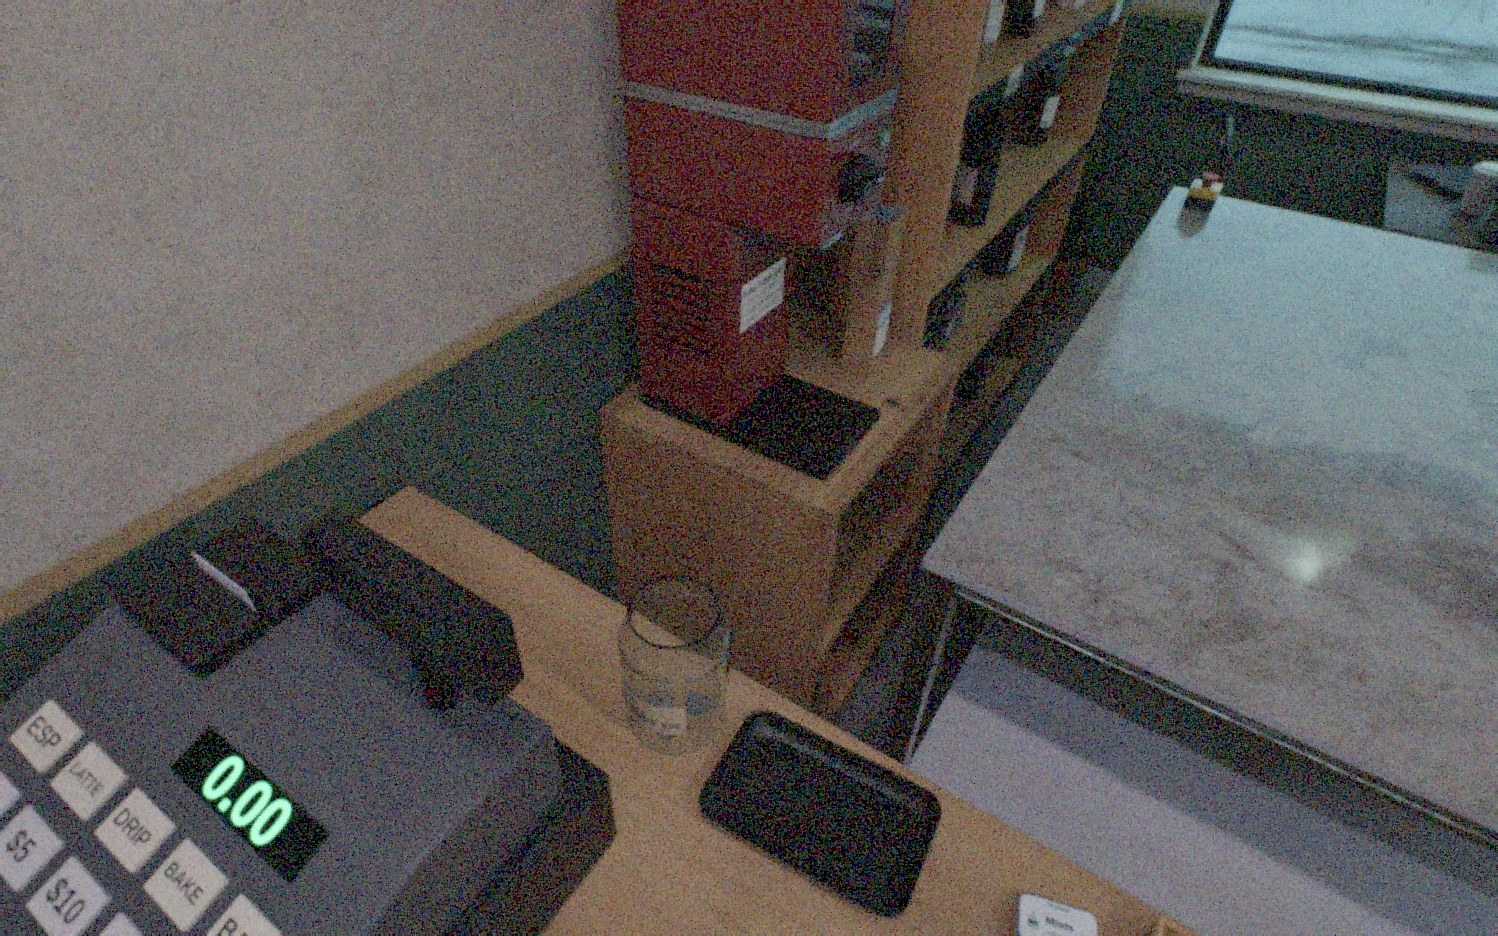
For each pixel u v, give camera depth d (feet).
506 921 1.851
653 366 4.209
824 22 2.782
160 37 2.144
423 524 3.197
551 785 1.901
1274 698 3.121
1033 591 3.519
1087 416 4.525
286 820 1.631
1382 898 4.307
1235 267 6.009
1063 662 5.448
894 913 2.062
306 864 1.578
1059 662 5.447
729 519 4.283
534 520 4.328
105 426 2.376
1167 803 4.694
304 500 3.053
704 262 3.646
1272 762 4.907
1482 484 4.132
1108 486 4.067
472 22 2.915
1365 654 3.290
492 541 3.132
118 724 1.820
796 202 3.216
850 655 5.908
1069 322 10.516
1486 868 4.439
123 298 2.294
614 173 3.856
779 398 4.362
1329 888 4.342
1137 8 9.269
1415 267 6.064
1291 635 3.359
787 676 4.755
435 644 1.523
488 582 2.971
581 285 3.951
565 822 1.939
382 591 1.538
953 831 2.288
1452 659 3.279
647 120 3.414
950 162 4.430
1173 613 3.438
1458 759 2.934
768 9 2.869
